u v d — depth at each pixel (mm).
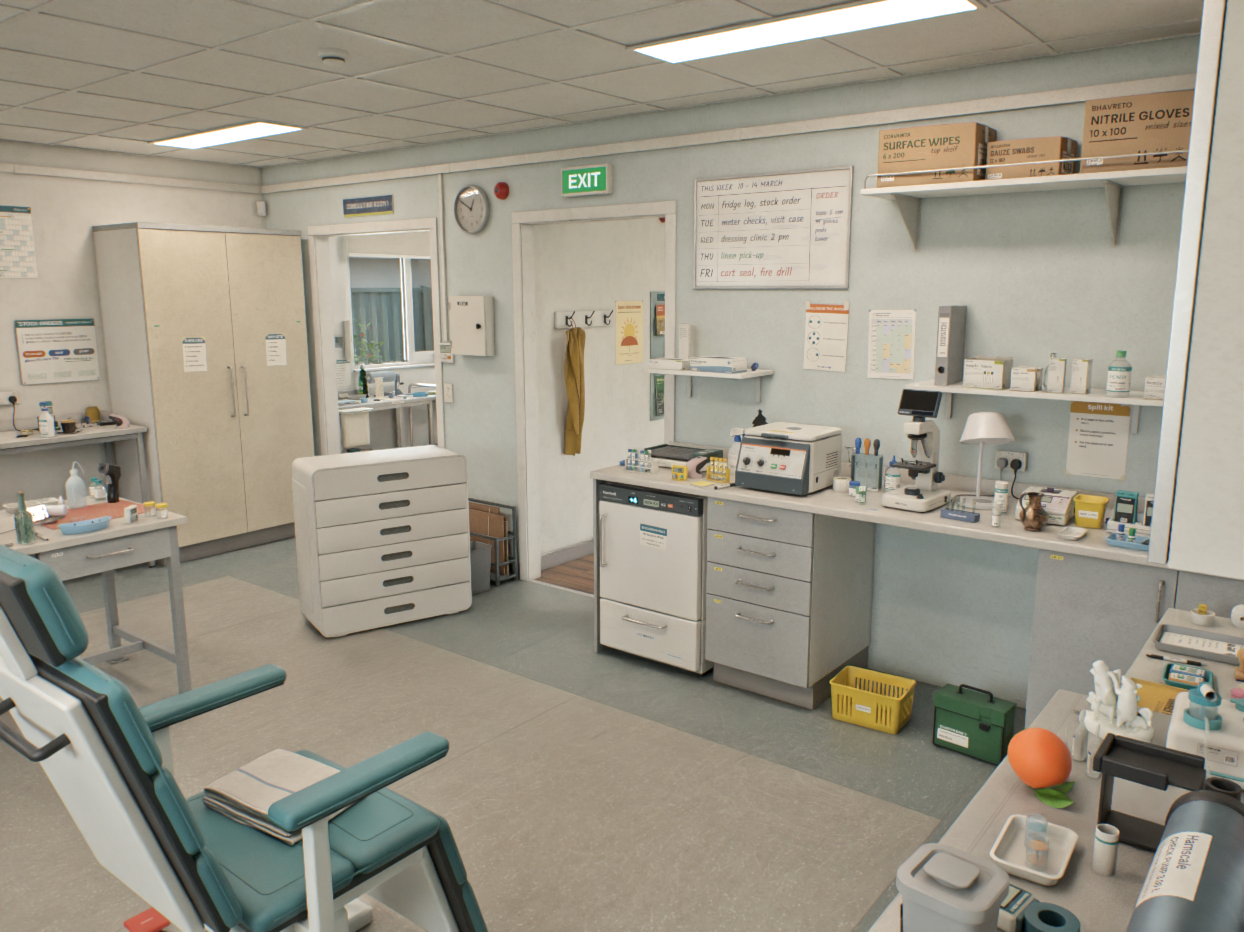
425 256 7971
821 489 4004
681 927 2611
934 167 3601
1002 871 1147
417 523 4922
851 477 4015
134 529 3804
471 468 5880
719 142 4474
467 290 5673
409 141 5614
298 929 1892
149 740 1601
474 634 4827
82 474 6080
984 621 4020
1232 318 929
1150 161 3179
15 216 5621
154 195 6243
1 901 2727
